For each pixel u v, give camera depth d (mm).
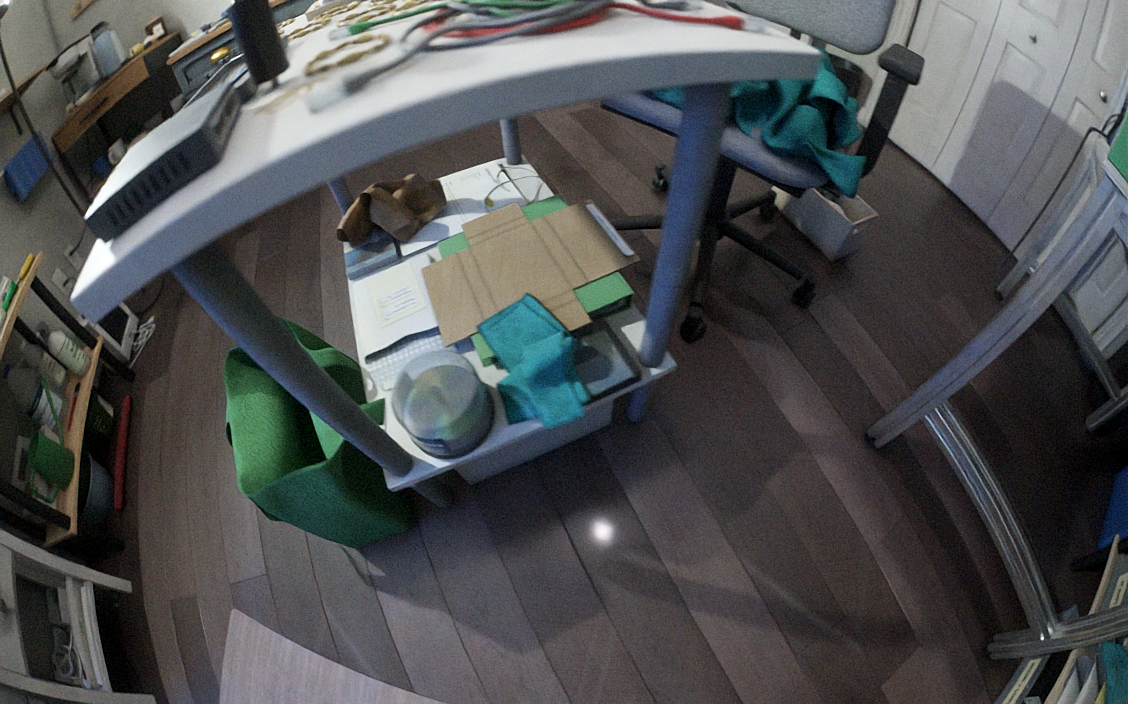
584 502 734
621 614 620
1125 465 519
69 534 395
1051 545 518
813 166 543
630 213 1166
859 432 780
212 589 584
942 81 1113
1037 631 300
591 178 1266
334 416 374
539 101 191
